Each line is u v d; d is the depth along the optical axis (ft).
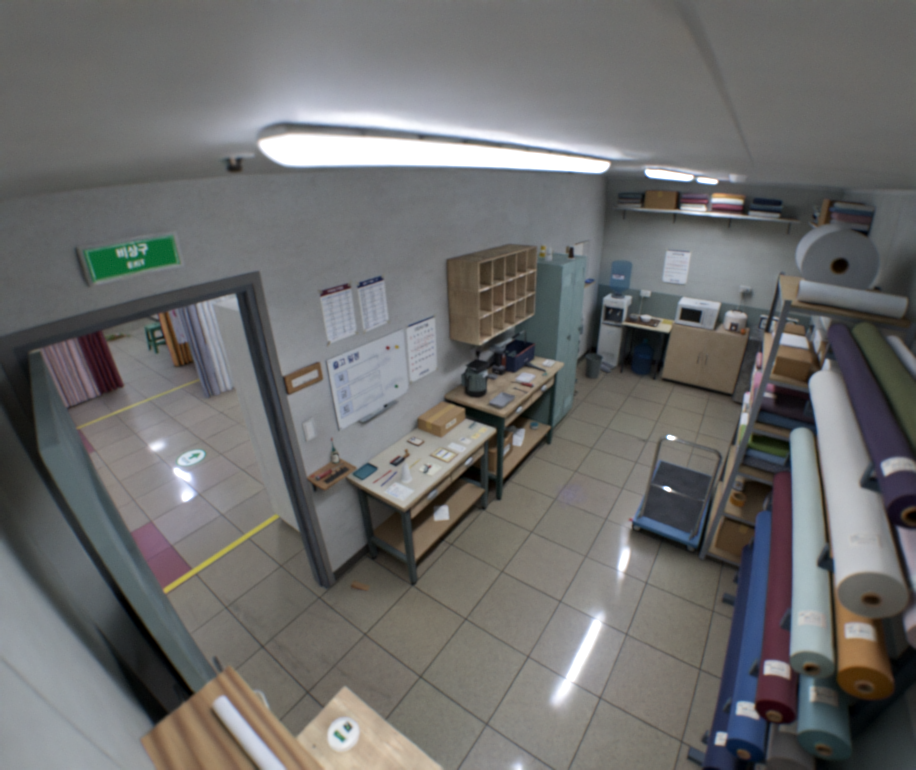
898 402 3.728
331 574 8.867
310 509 7.934
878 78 0.709
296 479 7.515
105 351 17.443
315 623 8.132
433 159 2.173
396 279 8.406
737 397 15.537
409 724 6.432
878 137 1.420
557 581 8.957
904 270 6.407
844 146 1.819
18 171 1.763
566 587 8.806
